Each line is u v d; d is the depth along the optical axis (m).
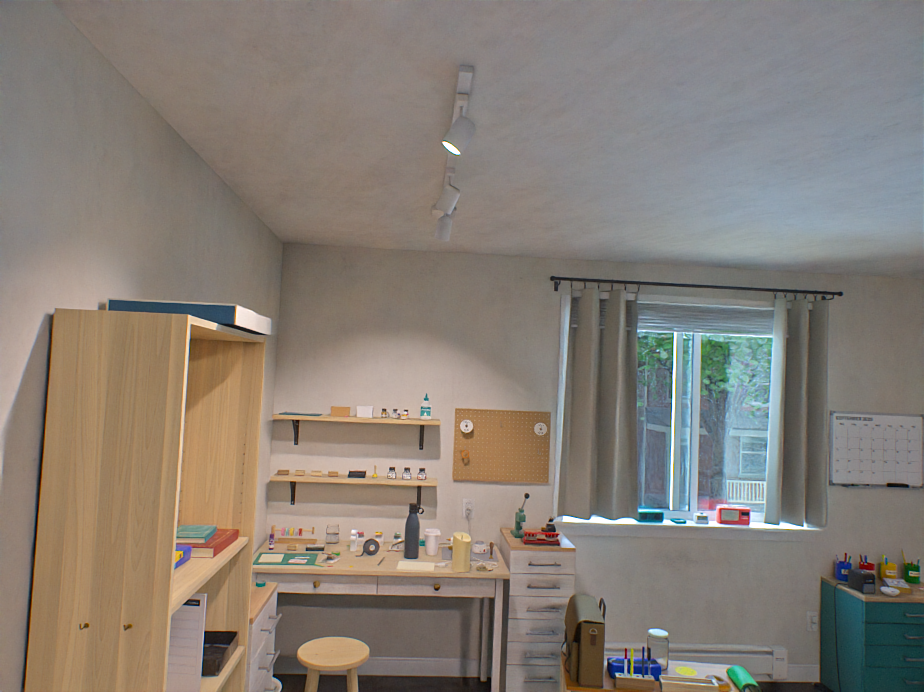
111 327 1.447
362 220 3.220
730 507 3.966
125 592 1.420
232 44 1.555
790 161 2.164
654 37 1.444
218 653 2.073
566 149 2.144
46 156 1.412
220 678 1.907
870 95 1.673
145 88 1.819
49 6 1.397
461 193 2.690
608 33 1.436
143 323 1.452
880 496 3.997
